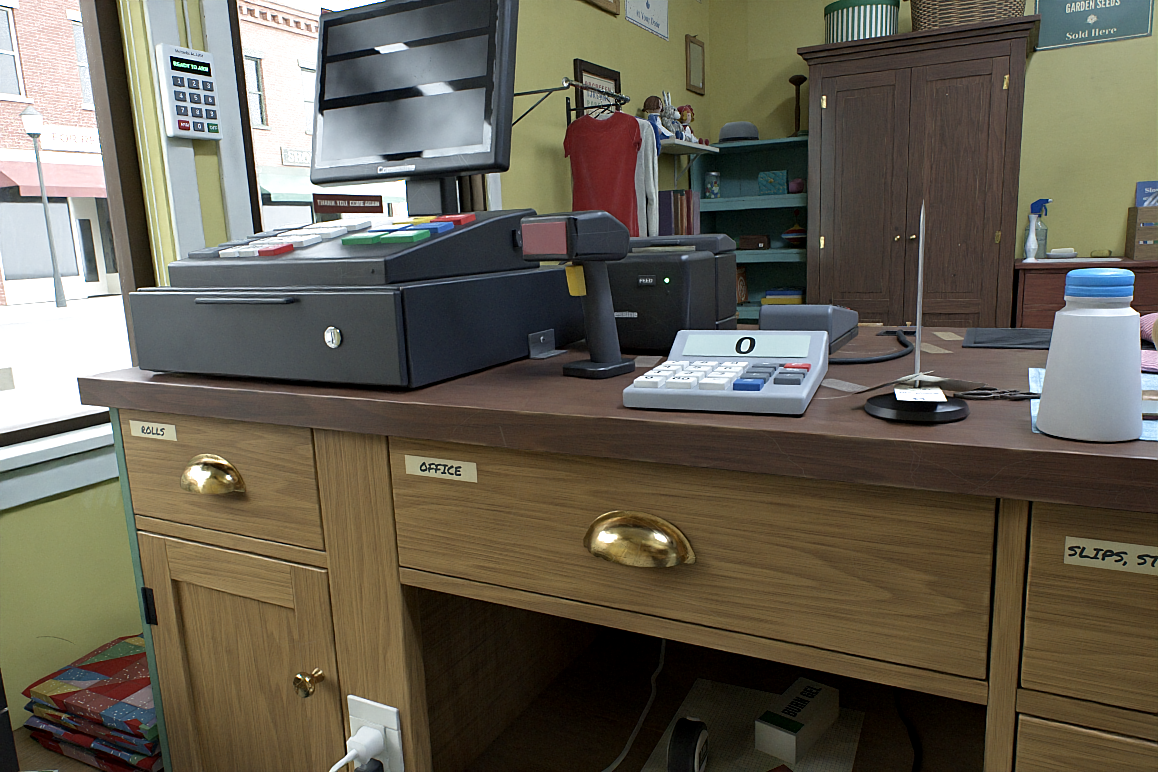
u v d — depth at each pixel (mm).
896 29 3586
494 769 1026
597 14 3170
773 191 3984
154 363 963
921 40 3337
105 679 1347
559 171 2974
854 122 3538
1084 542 536
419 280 861
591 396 750
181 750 1080
